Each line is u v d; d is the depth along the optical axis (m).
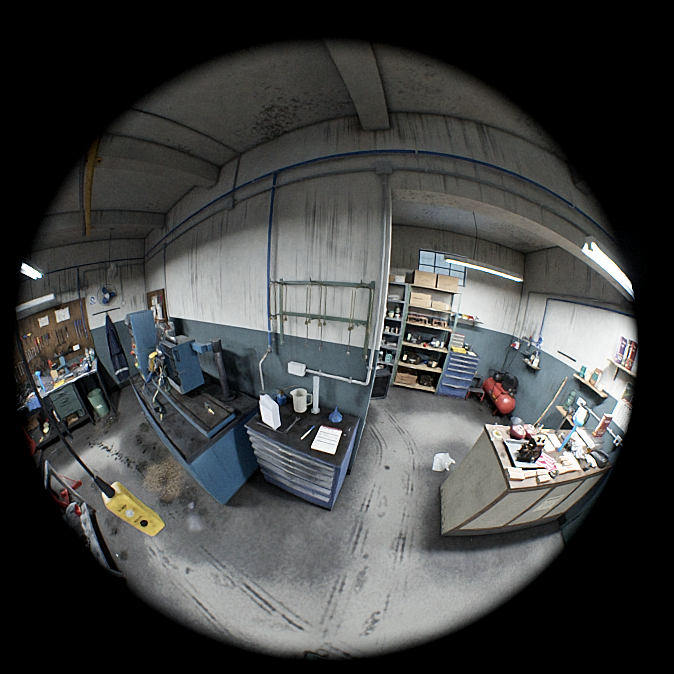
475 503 0.648
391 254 2.902
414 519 0.991
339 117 0.544
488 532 0.567
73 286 0.882
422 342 3.065
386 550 0.761
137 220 1.164
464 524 0.635
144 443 1.348
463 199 0.563
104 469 0.700
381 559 0.690
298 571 0.612
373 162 0.654
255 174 0.925
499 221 1.272
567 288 0.818
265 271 1.175
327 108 0.460
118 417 1.505
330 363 1.203
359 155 0.659
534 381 1.527
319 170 0.781
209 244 1.322
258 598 0.338
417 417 2.401
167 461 1.274
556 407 0.859
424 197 0.692
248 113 0.425
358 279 0.956
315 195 0.860
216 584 0.346
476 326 2.629
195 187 1.180
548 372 1.235
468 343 2.790
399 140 0.525
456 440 1.846
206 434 0.963
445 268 2.629
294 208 0.938
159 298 2.033
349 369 1.161
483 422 2.069
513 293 2.072
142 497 0.742
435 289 2.544
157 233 1.759
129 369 2.348
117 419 1.461
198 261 1.453
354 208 0.815
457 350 2.589
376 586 0.469
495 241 1.891
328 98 0.368
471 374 2.550
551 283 1.140
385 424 2.299
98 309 1.518
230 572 0.486
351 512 1.145
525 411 1.588
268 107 0.408
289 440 0.996
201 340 1.813
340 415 1.205
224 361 1.716
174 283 1.789
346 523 1.041
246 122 0.509
